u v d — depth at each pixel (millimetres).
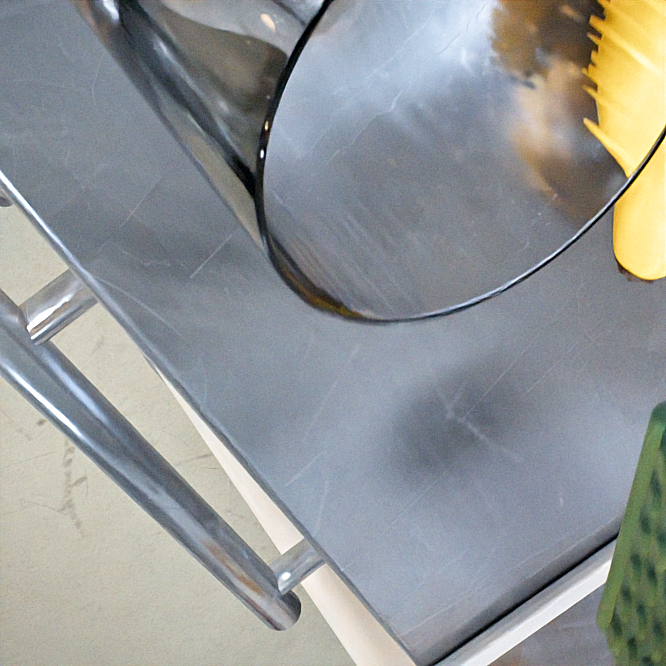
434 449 433
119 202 302
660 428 123
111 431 505
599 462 496
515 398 439
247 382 364
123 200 302
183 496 555
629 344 455
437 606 501
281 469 397
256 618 2192
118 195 300
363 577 460
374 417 405
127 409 1718
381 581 468
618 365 459
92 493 1786
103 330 1609
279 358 364
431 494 449
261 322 351
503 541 496
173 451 1818
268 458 390
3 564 1783
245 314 346
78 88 277
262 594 628
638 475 127
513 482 473
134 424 1743
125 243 310
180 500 553
